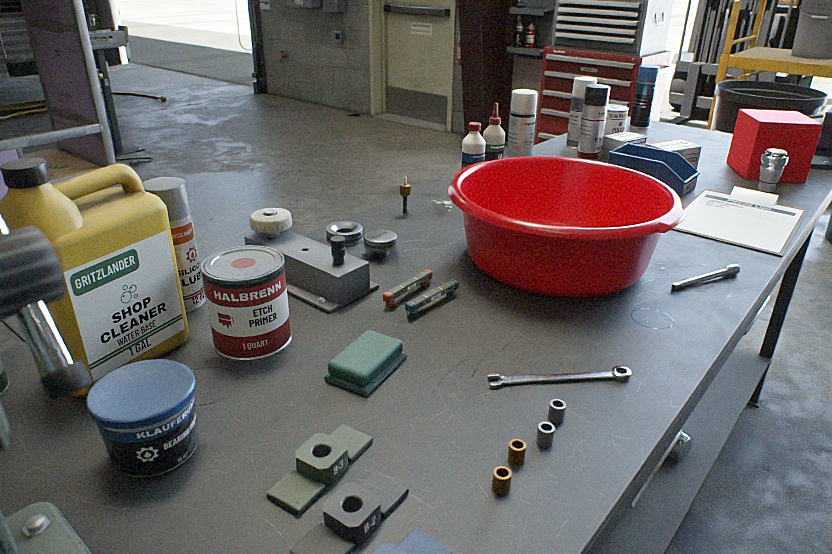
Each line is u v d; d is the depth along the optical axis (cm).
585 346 87.3
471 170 114.6
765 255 116.0
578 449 68.7
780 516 173.3
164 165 459.0
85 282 70.1
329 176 441.1
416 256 113.1
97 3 596.5
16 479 63.3
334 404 75.1
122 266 73.9
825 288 298.5
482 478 64.6
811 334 260.5
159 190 85.2
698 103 611.7
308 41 639.3
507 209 123.6
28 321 32.5
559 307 97.2
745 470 189.2
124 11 1798.9
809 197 146.1
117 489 62.4
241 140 525.3
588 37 365.6
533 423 72.5
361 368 76.7
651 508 150.1
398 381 79.4
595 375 80.2
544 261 94.9
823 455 195.4
